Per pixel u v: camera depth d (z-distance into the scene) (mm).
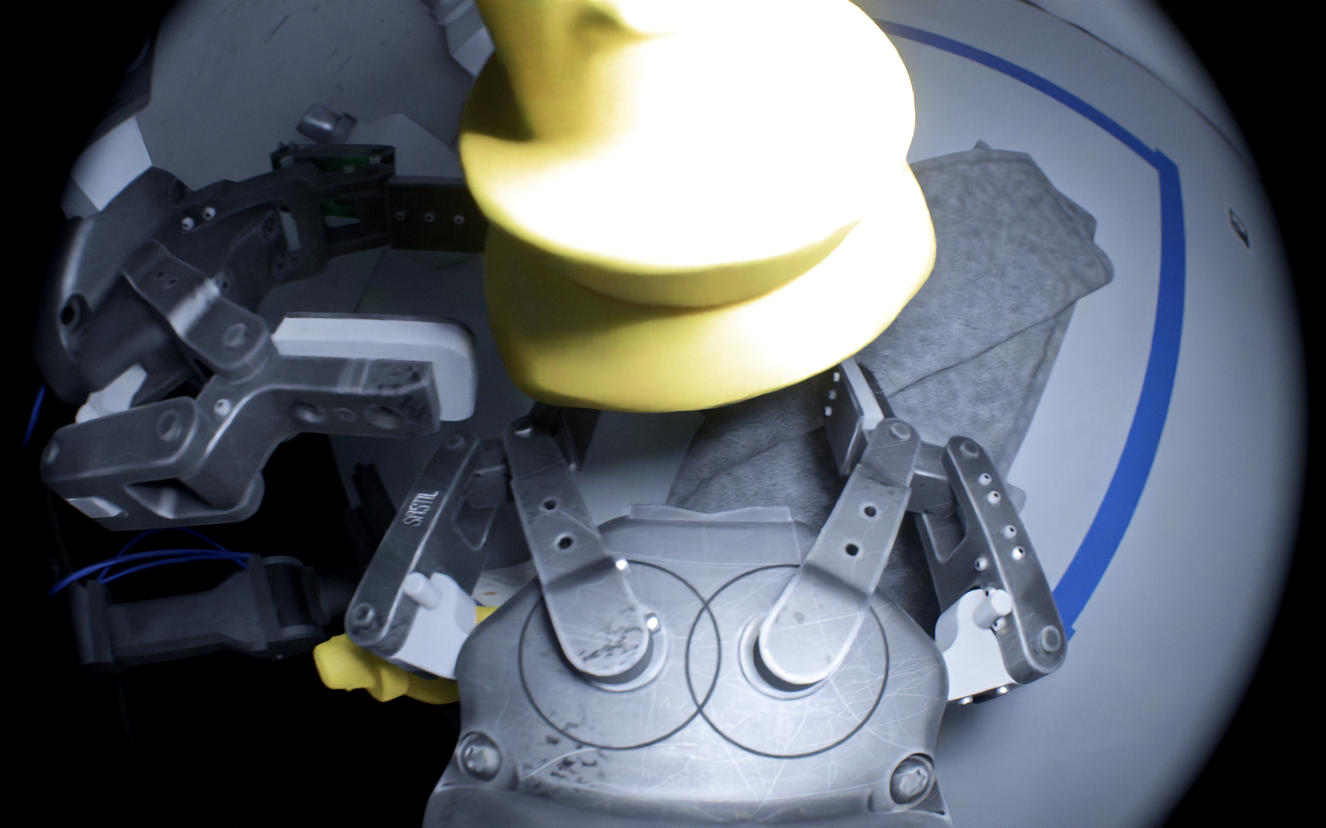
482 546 87
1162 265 99
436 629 57
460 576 76
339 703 1662
